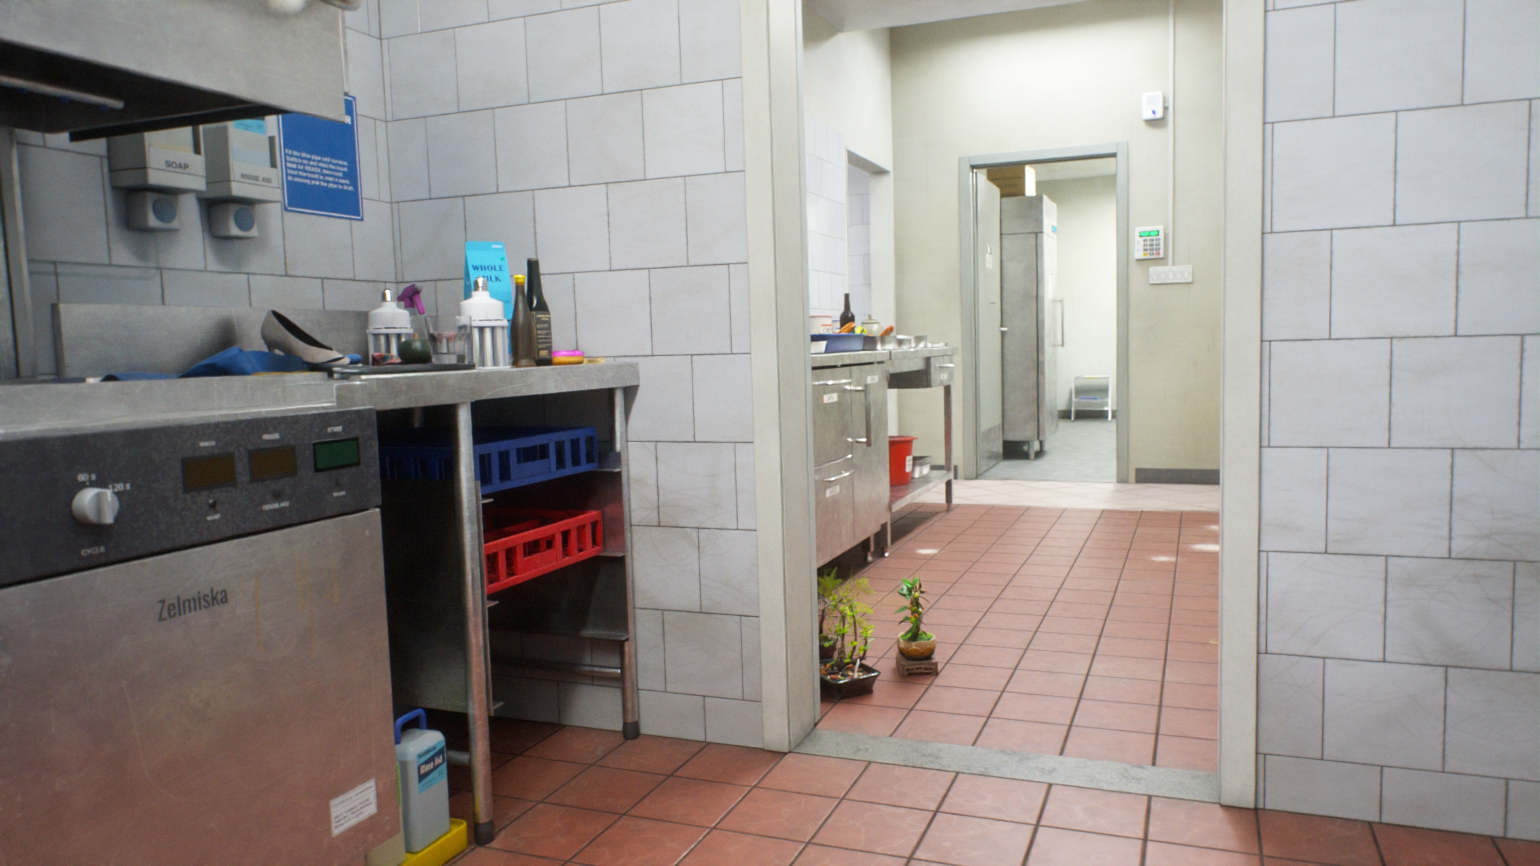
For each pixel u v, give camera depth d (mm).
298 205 2398
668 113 2377
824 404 3703
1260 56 1929
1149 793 2141
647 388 2462
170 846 1323
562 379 2169
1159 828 1993
